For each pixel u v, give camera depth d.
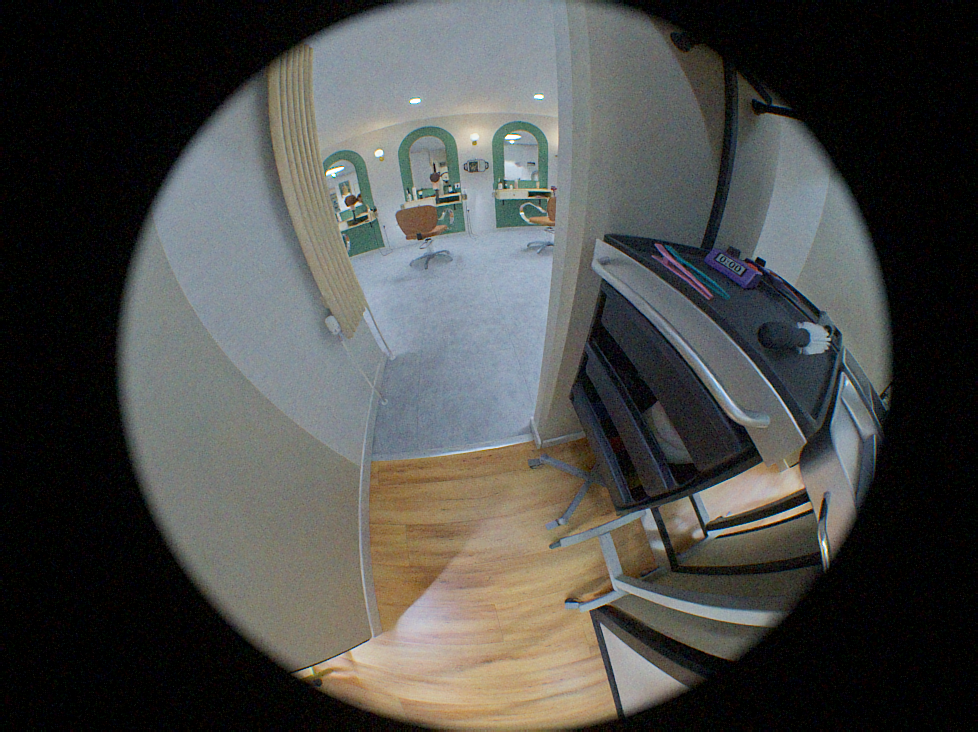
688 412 0.174
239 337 0.314
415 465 0.908
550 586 0.528
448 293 1.988
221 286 0.237
